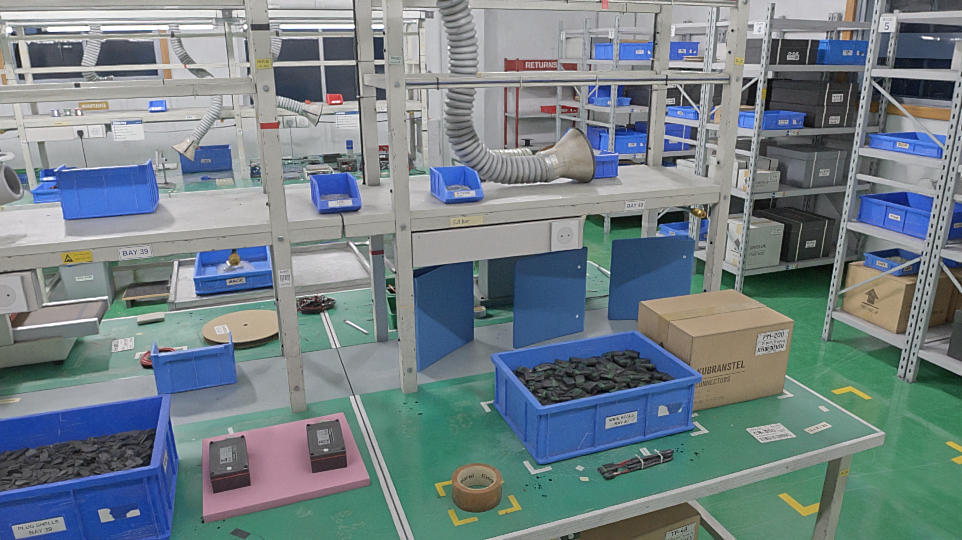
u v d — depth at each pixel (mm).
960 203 3595
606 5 1697
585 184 1999
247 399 1790
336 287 2637
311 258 3014
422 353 1938
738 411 1720
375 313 2119
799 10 5413
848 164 5149
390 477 1461
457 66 1759
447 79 1615
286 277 1609
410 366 1801
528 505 1368
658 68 2213
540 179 1967
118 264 5572
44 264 1416
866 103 3588
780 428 1636
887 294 3672
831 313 3983
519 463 1509
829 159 4752
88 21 4096
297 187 4713
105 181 1607
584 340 1793
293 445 1543
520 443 1587
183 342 2141
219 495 1364
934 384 3497
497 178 1915
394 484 1436
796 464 1520
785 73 5642
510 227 1781
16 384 1860
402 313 1746
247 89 1464
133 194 1638
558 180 2061
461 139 1820
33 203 4180
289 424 1631
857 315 3884
